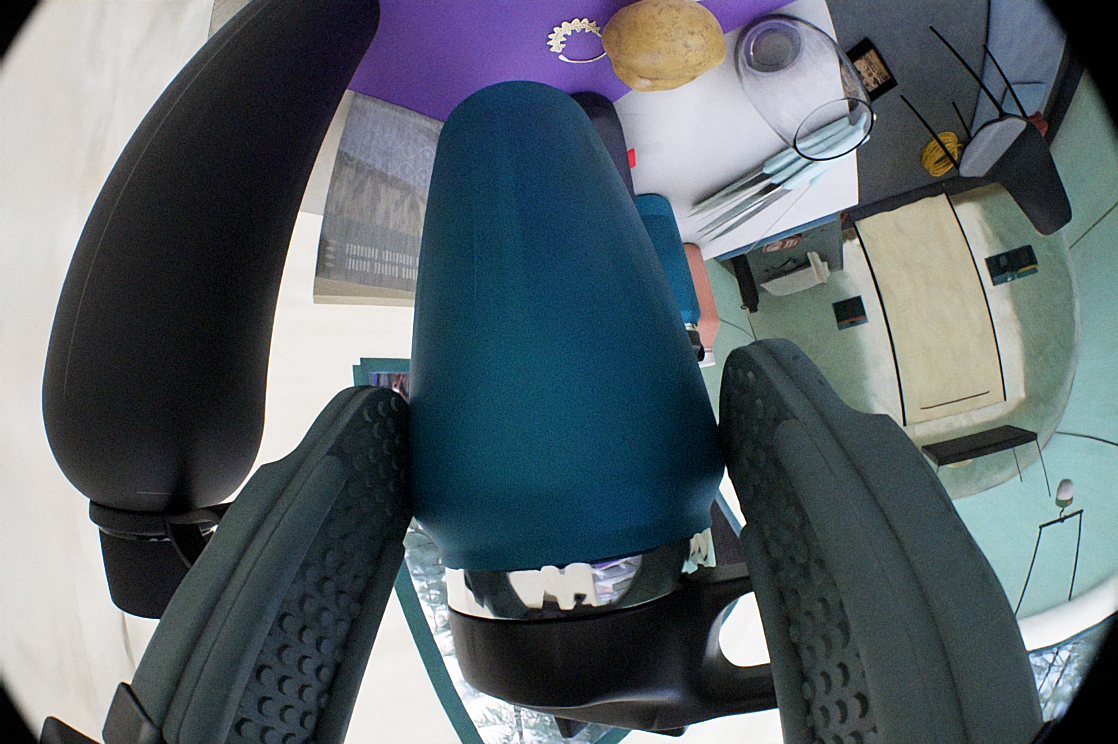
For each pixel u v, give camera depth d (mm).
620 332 58
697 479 53
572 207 71
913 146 931
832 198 357
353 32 104
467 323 62
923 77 514
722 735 282
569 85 218
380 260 190
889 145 1000
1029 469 608
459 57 180
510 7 145
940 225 1159
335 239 170
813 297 1950
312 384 366
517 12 150
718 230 465
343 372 397
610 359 55
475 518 50
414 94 205
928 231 1241
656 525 50
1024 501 501
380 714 205
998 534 524
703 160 314
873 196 1470
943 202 1110
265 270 84
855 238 1679
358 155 186
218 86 54
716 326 487
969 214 964
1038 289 582
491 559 51
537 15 154
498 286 62
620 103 241
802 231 1180
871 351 1641
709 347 493
